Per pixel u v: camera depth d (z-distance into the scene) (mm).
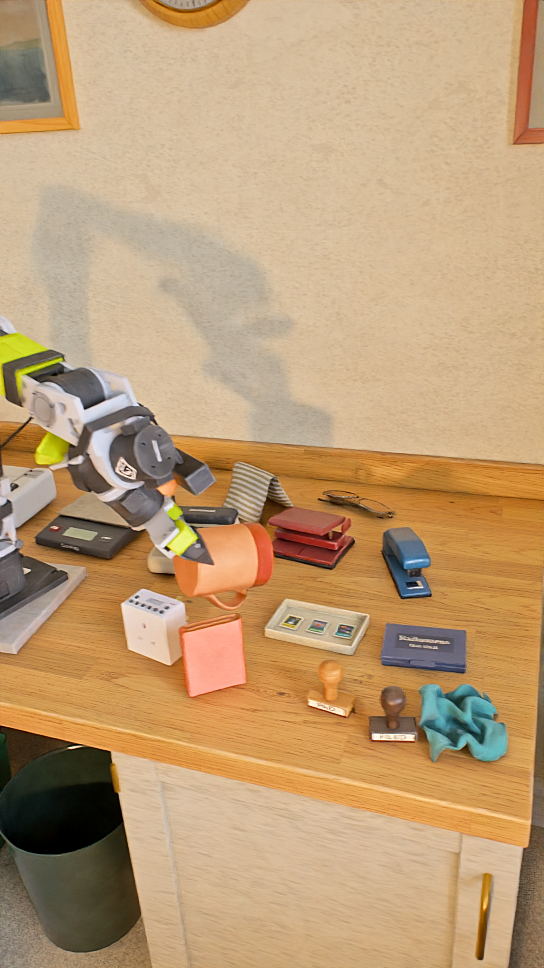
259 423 1434
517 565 1117
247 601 1071
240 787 874
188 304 1379
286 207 1248
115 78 1251
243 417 1440
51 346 1515
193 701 891
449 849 807
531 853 1548
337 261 1258
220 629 870
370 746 812
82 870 1300
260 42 1156
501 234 1158
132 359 1466
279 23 1137
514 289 1186
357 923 919
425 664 907
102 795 1532
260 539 952
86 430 774
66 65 1252
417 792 754
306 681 912
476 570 1111
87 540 1219
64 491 1435
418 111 1125
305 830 879
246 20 1150
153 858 987
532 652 937
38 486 1334
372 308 1271
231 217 1285
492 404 1273
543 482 1280
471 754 794
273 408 1411
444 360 1268
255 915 979
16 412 1616
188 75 1211
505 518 1246
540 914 1431
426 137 1136
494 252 1172
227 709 876
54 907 1346
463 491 1335
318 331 1319
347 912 916
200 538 867
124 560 1192
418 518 1263
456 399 1290
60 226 1397
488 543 1178
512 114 1087
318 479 1421
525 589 1060
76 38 1244
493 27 1051
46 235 1415
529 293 1181
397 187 1179
